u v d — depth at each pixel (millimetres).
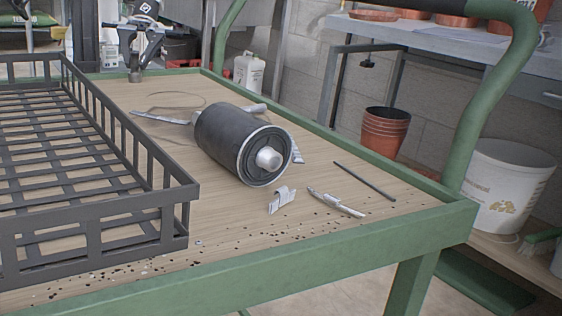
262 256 409
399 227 469
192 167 602
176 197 401
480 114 515
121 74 1001
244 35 3322
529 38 503
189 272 384
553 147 1621
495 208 1501
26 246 425
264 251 416
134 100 861
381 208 523
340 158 650
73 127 706
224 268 391
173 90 935
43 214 353
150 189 514
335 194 549
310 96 2758
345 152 671
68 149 638
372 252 467
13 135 670
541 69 1202
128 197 380
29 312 334
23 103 803
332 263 447
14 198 504
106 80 984
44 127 712
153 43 961
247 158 527
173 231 454
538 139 1661
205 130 589
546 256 1428
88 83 713
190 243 444
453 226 512
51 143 655
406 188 572
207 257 424
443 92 1973
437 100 2004
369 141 1961
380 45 1991
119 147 652
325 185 570
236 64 3061
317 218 496
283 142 542
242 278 402
